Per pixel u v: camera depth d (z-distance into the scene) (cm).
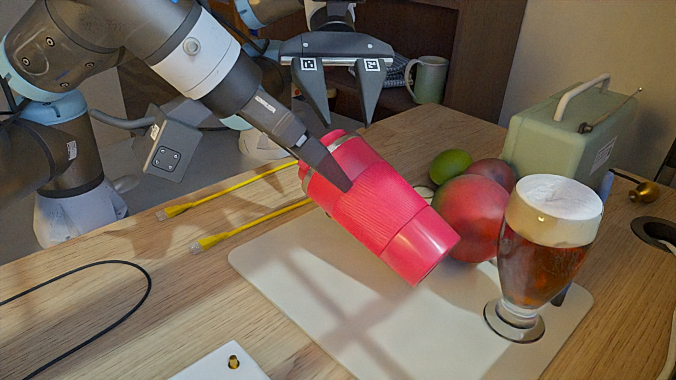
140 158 36.1
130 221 59.6
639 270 54.8
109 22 31.1
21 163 50.5
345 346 43.3
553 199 36.9
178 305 47.4
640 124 109.3
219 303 47.9
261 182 69.3
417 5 139.5
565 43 115.5
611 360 43.3
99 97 189.4
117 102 194.4
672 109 103.3
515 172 61.7
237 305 47.8
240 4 63.8
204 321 45.8
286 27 163.0
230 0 249.7
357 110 174.9
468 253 50.8
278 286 49.9
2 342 42.4
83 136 58.5
